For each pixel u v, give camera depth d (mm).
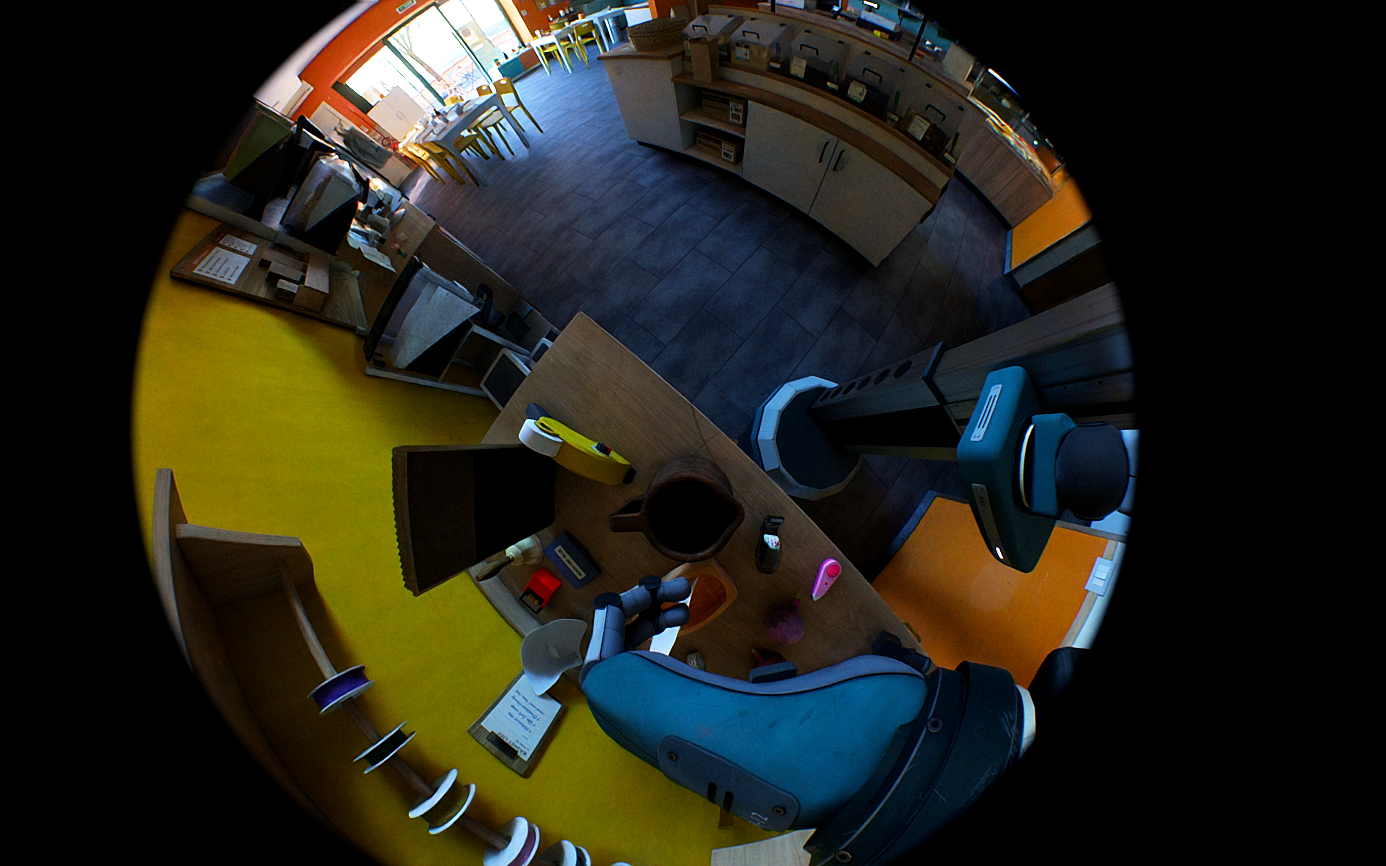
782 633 335
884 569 957
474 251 1786
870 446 710
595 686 66
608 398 489
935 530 783
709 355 1323
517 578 526
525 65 2005
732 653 411
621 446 480
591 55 1825
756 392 1262
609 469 409
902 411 459
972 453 176
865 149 502
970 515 611
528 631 468
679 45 549
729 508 297
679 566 443
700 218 1351
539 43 1269
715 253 1327
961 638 329
